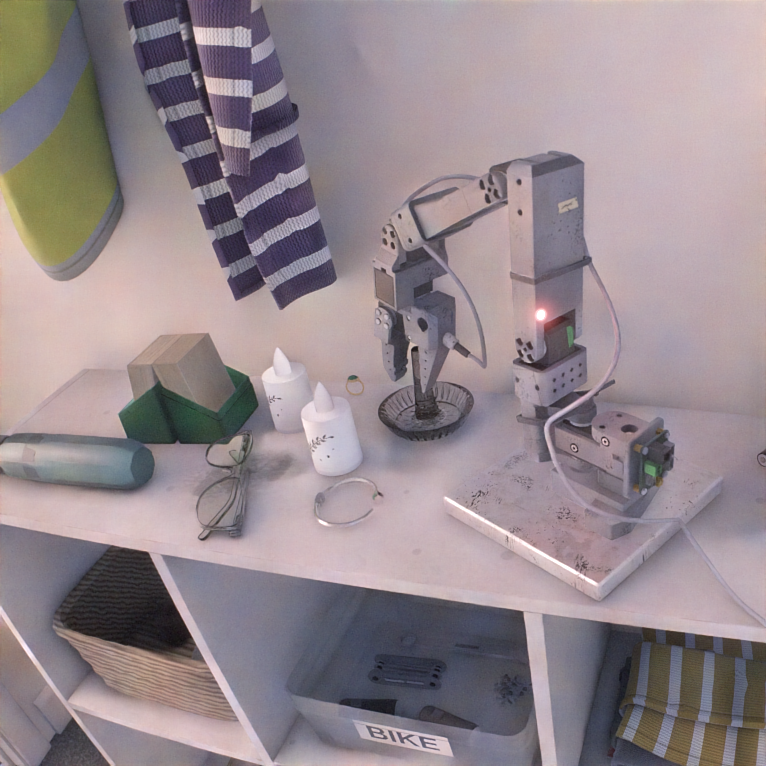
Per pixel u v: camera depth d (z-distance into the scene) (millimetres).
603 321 715
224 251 660
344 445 644
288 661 829
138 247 748
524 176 447
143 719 845
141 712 853
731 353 711
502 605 549
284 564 570
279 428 713
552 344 535
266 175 596
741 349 706
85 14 573
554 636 601
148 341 831
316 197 681
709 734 757
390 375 696
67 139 573
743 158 593
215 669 700
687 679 799
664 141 596
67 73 550
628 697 781
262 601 766
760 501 624
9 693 1089
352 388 784
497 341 750
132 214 721
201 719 850
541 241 478
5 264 790
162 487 649
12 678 1111
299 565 567
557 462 537
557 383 551
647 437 537
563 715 684
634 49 552
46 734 1194
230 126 506
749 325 689
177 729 836
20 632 775
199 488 647
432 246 605
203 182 613
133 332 826
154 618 927
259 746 788
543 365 555
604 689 895
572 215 491
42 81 512
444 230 534
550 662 596
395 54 582
